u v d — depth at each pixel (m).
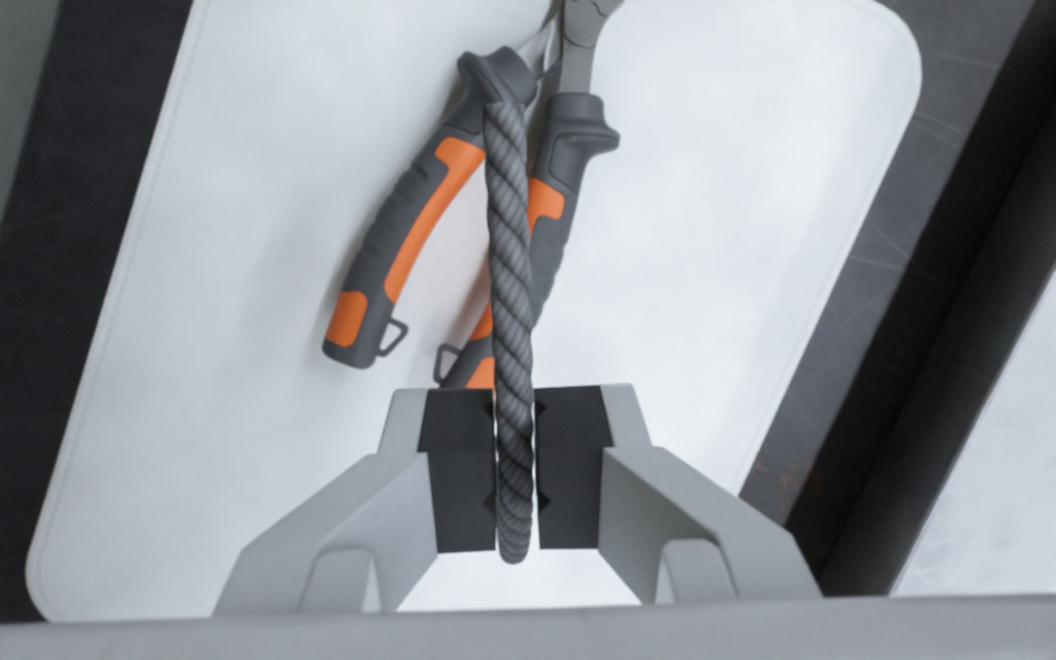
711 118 0.253
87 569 0.268
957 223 0.272
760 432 0.277
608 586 0.285
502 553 0.118
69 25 0.237
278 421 0.263
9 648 0.050
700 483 0.077
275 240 0.250
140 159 0.246
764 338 0.270
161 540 0.268
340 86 0.242
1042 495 0.292
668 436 0.275
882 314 0.276
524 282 0.085
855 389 0.281
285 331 0.257
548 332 0.264
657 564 0.080
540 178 0.232
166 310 0.252
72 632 0.052
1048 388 0.283
